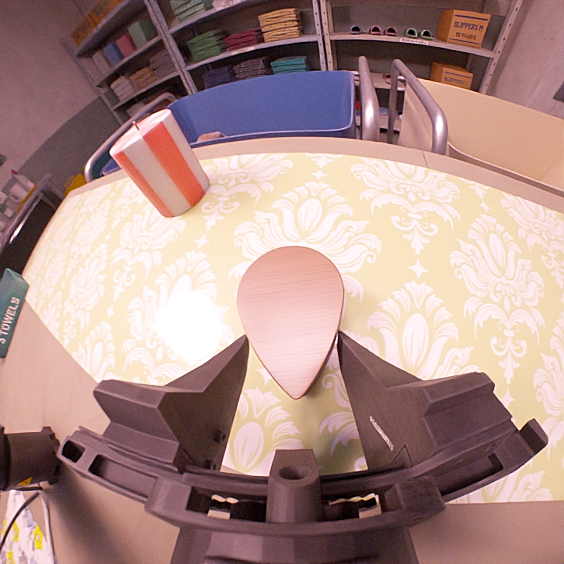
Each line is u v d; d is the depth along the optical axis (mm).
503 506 56
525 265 120
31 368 189
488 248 136
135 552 78
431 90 412
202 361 149
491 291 123
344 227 171
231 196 213
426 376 114
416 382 63
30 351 205
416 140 415
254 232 186
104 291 202
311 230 176
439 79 897
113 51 977
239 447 119
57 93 922
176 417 51
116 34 965
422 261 146
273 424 123
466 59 785
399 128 1363
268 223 187
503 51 553
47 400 160
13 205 921
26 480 79
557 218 124
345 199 183
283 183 206
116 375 156
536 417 73
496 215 146
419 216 162
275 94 608
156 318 171
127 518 94
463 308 125
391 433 57
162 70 1256
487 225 144
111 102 1499
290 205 191
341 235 169
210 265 181
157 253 203
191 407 60
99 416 142
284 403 127
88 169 446
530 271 116
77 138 1324
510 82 600
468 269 135
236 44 1084
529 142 362
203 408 67
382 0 659
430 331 126
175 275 185
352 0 715
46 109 903
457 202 161
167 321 168
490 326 113
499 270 126
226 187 221
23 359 203
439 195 168
